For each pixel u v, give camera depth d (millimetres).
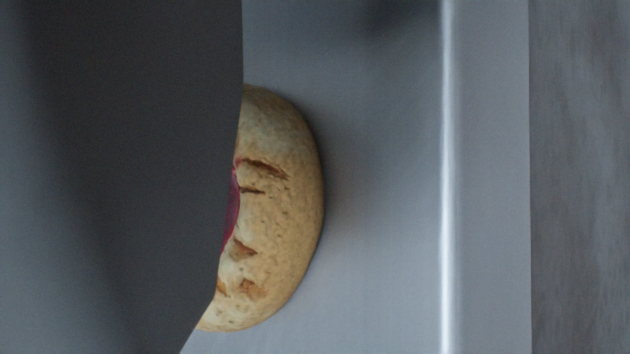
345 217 126
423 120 116
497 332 124
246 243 121
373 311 121
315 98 133
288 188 121
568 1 193
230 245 125
